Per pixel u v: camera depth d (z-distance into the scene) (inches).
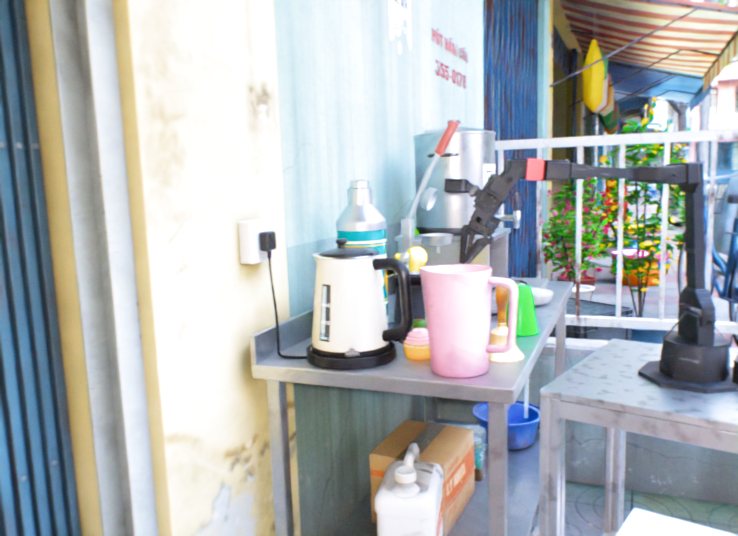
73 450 46.73
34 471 43.53
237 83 50.07
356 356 46.70
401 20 84.02
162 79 42.15
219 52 47.81
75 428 46.31
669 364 52.78
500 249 85.75
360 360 48.27
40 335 43.65
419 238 77.11
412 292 62.80
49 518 44.77
